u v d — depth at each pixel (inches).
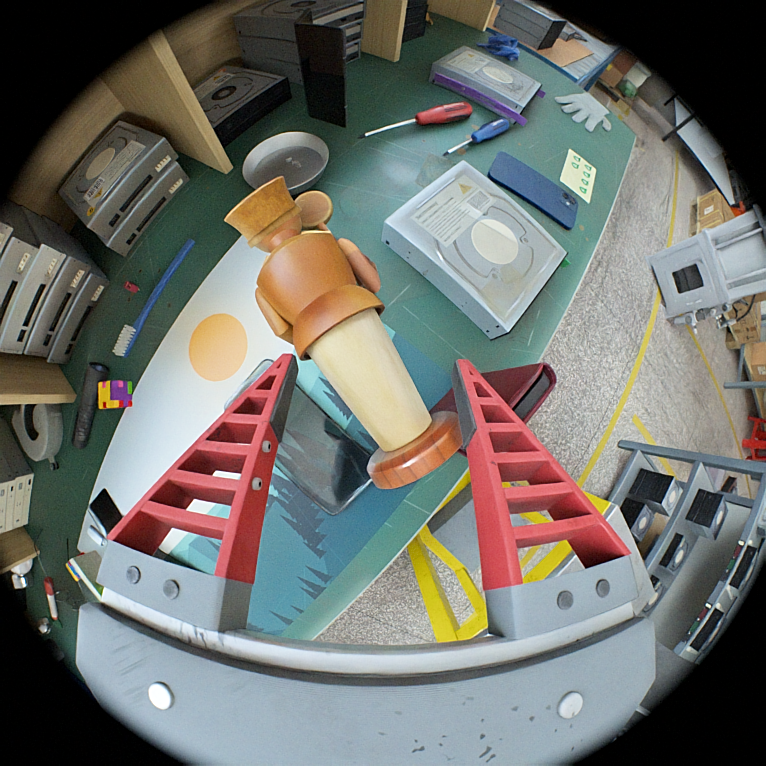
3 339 5.57
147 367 10.64
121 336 9.82
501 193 10.27
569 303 12.17
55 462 9.53
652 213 48.98
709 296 33.60
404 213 9.94
